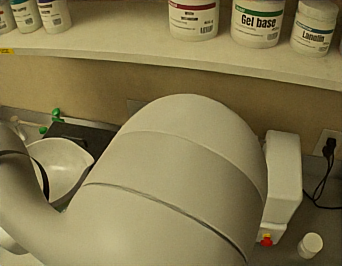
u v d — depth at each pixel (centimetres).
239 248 11.0
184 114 13.1
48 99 104.7
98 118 105.4
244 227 11.4
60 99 102.9
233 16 48.8
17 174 16.7
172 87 86.7
